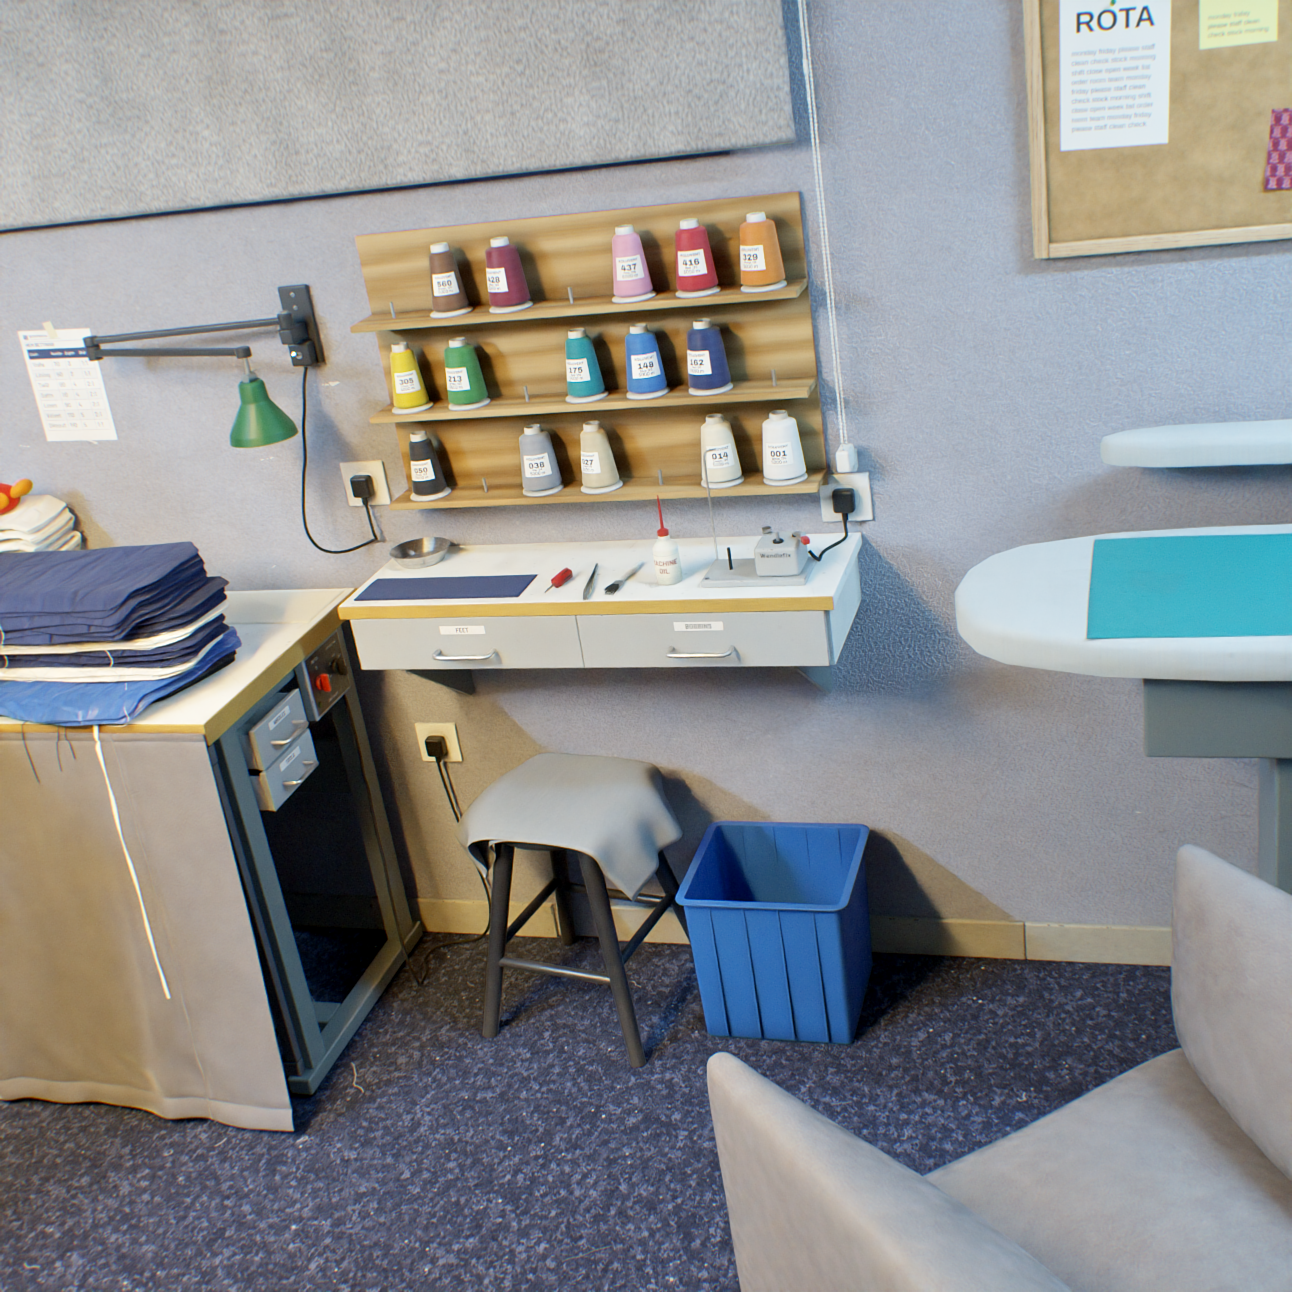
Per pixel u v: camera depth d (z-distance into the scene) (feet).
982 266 8.047
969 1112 8.536
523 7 7.939
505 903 9.402
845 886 8.924
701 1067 9.185
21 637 8.489
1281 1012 5.681
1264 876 8.071
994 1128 8.398
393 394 8.987
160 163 8.830
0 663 8.761
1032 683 8.944
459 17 8.046
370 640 8.931
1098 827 9.217
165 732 8.319
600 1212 8.234
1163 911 9.336
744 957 9.092
